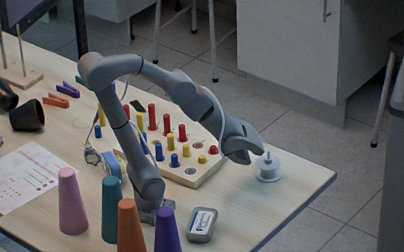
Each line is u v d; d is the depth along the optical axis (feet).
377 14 12.934
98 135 9.041
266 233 7.879
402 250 10.901
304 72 12.934
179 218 8.073
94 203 8.272
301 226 11.651
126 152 7.711
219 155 8.630
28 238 7.916
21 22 11.500
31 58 10.336
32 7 11.830
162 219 7.240
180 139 8.817
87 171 8.649
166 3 16.543
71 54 15.234
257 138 8.190
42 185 8.498
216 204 8.208
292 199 8.226
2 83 9.438
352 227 11.596
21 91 9.795
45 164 8.751
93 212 8.173
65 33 15.808
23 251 11.434
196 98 7.697
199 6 16.285
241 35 13.368
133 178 7.903
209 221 7.898
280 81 13.299
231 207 8.168
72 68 10.129
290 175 8.501
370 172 12.473
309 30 12.533
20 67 10.073
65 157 8.834
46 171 8.665
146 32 15.726
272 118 13.569
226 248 7.745
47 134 9.147
